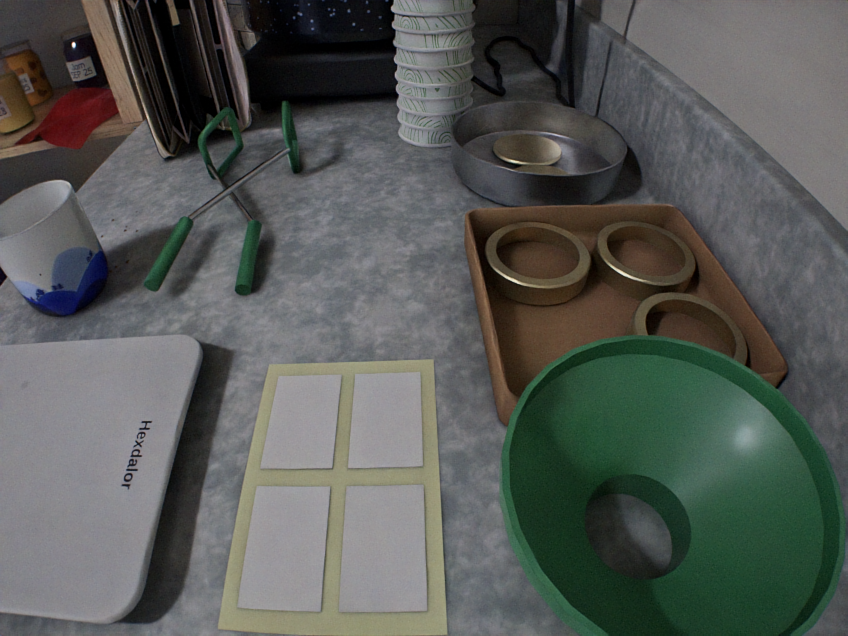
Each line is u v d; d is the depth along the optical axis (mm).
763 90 263
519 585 195
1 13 764
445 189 420
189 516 217
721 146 292
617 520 213
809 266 220
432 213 394
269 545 206
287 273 344
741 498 176
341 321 309
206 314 316
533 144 466
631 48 427
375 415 256
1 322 316
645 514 214
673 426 202
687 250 322
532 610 187
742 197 276
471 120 456
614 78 458
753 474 177
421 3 379
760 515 166
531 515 167
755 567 151
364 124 526
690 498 193
